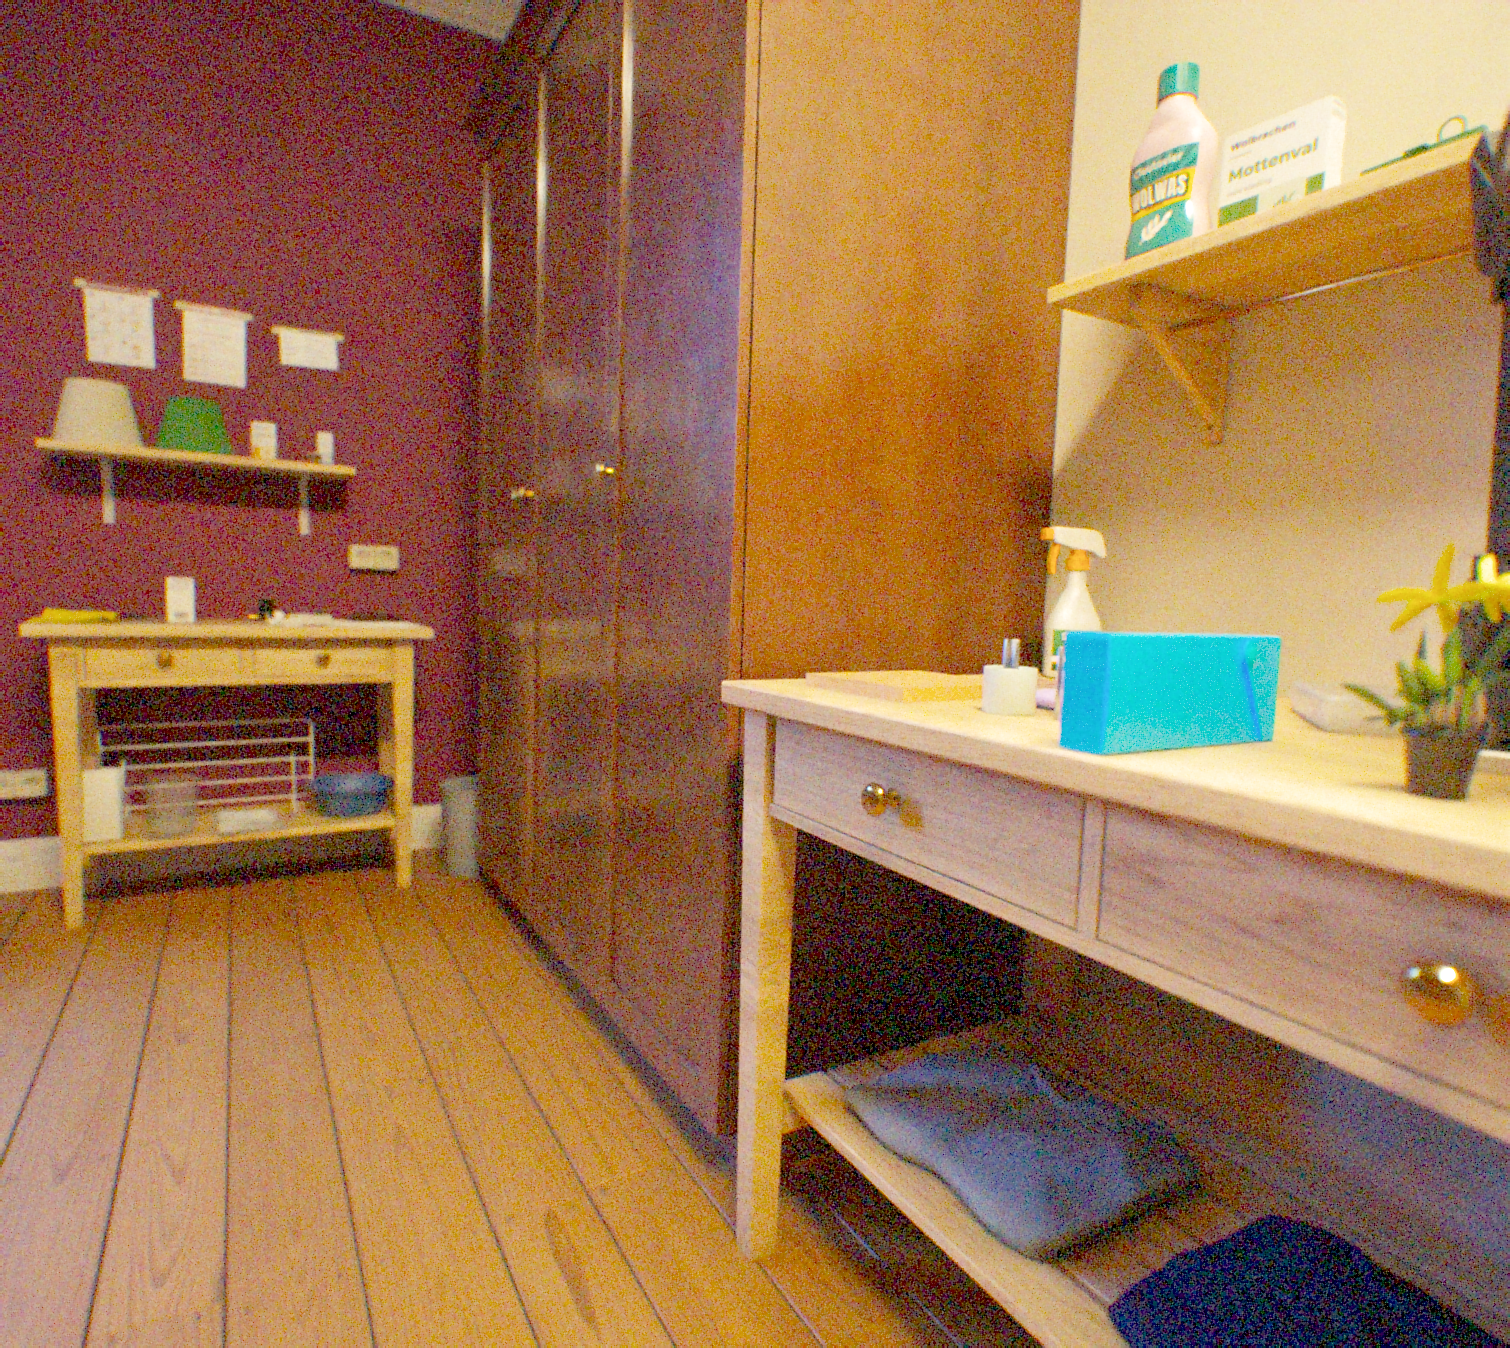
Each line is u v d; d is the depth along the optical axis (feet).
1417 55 3.388
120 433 7.653
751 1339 3.451
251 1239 3.893
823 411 4.159
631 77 4.959
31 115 7.626
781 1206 4.209
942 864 2.742
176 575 8.446
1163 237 3.802
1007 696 2.890
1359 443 3.587
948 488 4.572
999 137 4.519
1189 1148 3.578
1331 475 3.681
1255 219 3.201
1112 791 2.084
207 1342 3.360
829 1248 3.947
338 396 8.974
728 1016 4.228
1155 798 1.986
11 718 7.942
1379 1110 3.567
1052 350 4.838
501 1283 3.690
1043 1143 3.365
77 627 6.925
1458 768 1.747
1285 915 1.841
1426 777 1.776
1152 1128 3.545
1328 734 2.681
